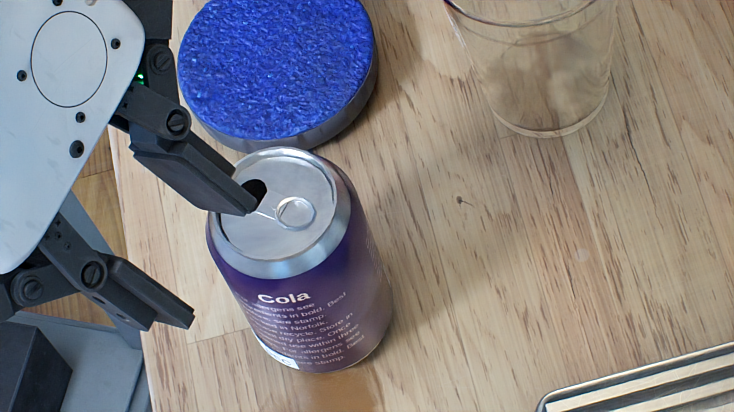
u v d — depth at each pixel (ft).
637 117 2.727
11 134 1.762
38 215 1.804
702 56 2.759
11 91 1.754
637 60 2.777
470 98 2.799
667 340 2.540
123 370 5.266
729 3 2.797
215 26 2.842
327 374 2.611
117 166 2.860
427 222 2.706
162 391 2.649
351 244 2.339
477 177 2.728
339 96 2.737
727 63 2.744
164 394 2.646
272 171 2.372
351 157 2.787
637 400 2.488
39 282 1.859
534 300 2.610
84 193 6.459
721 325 2.535
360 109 2.785
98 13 1.827
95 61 1.829
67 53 1.800
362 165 2.776
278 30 2.816
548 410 2.432
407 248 2.691
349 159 2.786
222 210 2.044
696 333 2.536
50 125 1.795
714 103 2.714
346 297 2.407
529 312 2.602
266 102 2.755
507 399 2.542
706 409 2.389
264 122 2.737
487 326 2.604
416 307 2.640
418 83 2.831
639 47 2.788
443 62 2.842
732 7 2.793
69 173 1.826
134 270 1.918
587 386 2.447
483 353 2.584
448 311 2.627
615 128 2.725
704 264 2.587
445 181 2.735
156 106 1.922
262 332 2.496
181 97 2.902
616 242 2.631
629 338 2.552
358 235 2.354
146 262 2.763
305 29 2.805
